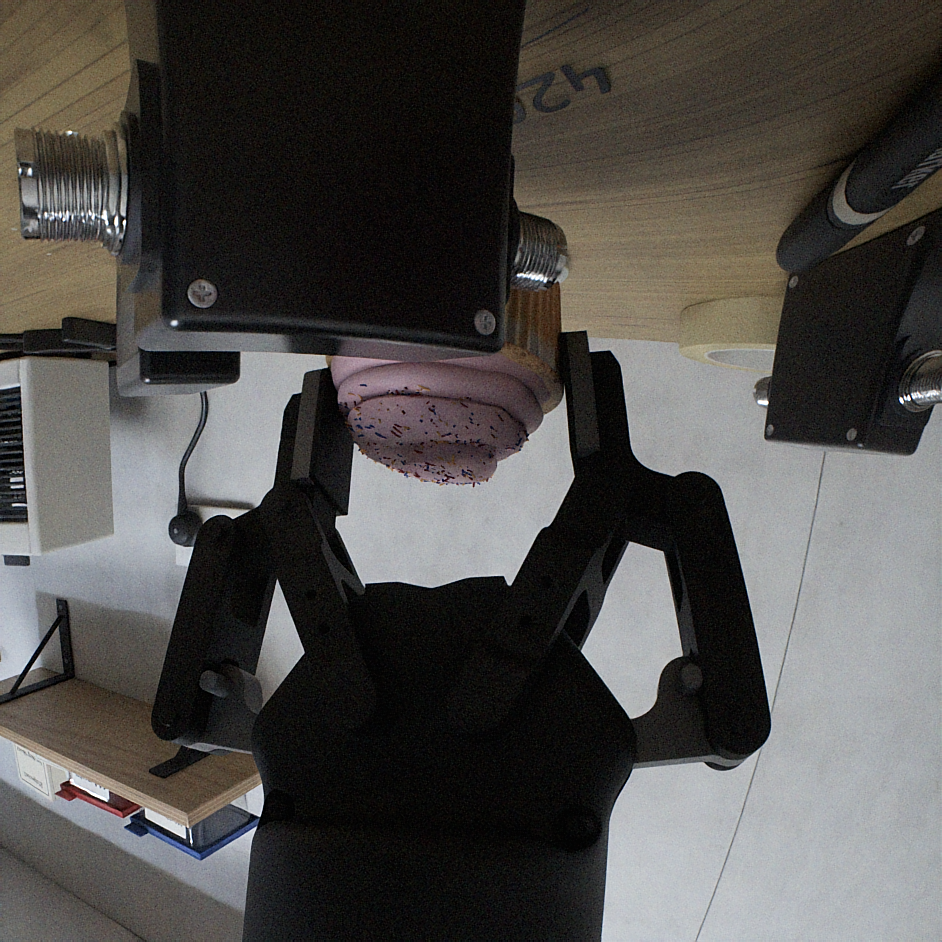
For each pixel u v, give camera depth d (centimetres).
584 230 21.8
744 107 13.3
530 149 15.6
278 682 76.5
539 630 12.8
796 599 43.8
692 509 12.3
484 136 8.9
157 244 8.3
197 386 19.3
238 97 7.5
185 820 66.4
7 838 135.4
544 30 11.2
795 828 48.8
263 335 9.6
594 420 13.6
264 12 7.2
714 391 42.1
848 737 44.2
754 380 40.2
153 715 16.8
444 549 59.8
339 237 8.9
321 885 11.5
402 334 10.0
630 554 50.4
